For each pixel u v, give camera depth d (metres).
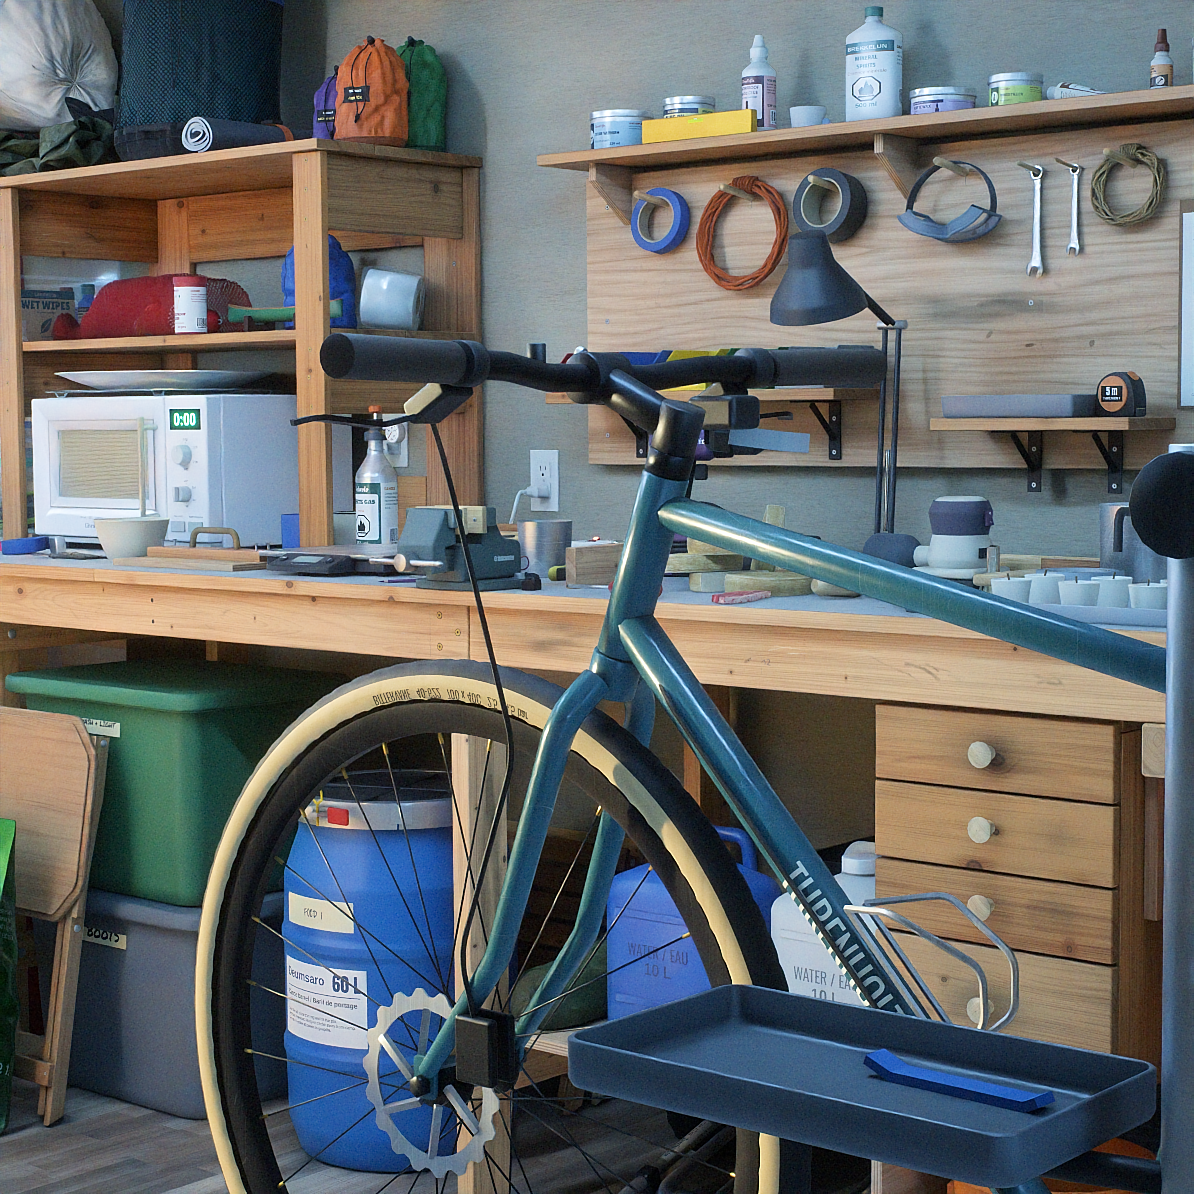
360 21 4.588
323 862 3.806
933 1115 1.270
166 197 4.944
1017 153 3.602
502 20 4.341
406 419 1.693
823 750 3.969
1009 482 3.695
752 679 3.124
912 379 3.756
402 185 4.284
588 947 1.935
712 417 1.887
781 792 4.034
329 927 3.786
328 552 3.829
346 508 4.608
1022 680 2.851
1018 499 3.686
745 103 3.840
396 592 3.528
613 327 4.162
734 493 4.057
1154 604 2.795
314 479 4.154
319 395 4.131
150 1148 3.965
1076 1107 1.198
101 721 4.167
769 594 3.255
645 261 4.104
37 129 5.088
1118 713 2.768
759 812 1.723
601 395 1.798
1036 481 3.614
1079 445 3.566
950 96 3.575
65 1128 4.081
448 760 4.565
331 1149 3.834
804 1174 1.735
